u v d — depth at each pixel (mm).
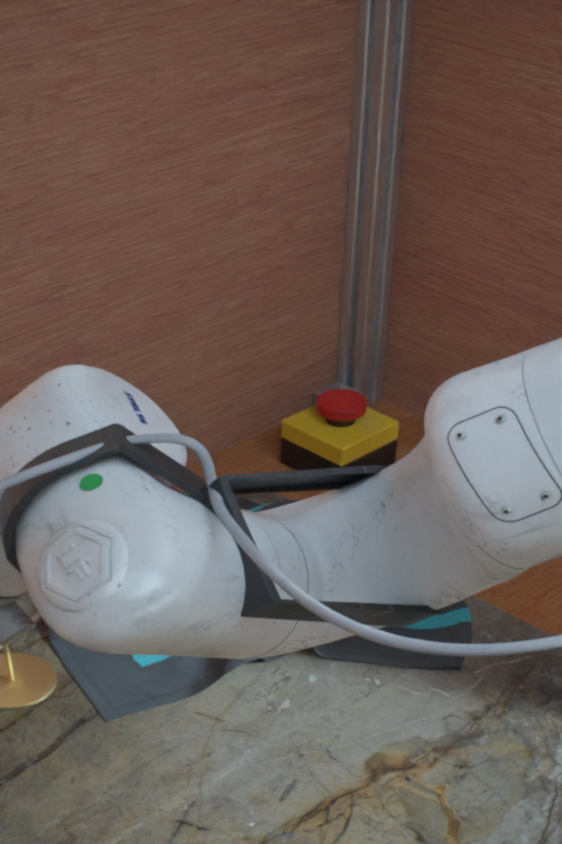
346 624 488
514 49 1104
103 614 548
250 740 1017
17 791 969
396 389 1387
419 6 1145
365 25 1153
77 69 992
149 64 1034
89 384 616
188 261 1170
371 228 1263
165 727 1026
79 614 553
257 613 585
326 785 981
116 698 1049
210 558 565
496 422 506
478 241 1227
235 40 1079
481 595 1161
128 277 1133
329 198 1249
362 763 999
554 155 1129
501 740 1020
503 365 525
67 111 1006
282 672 1078
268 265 1240
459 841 938
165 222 1130
